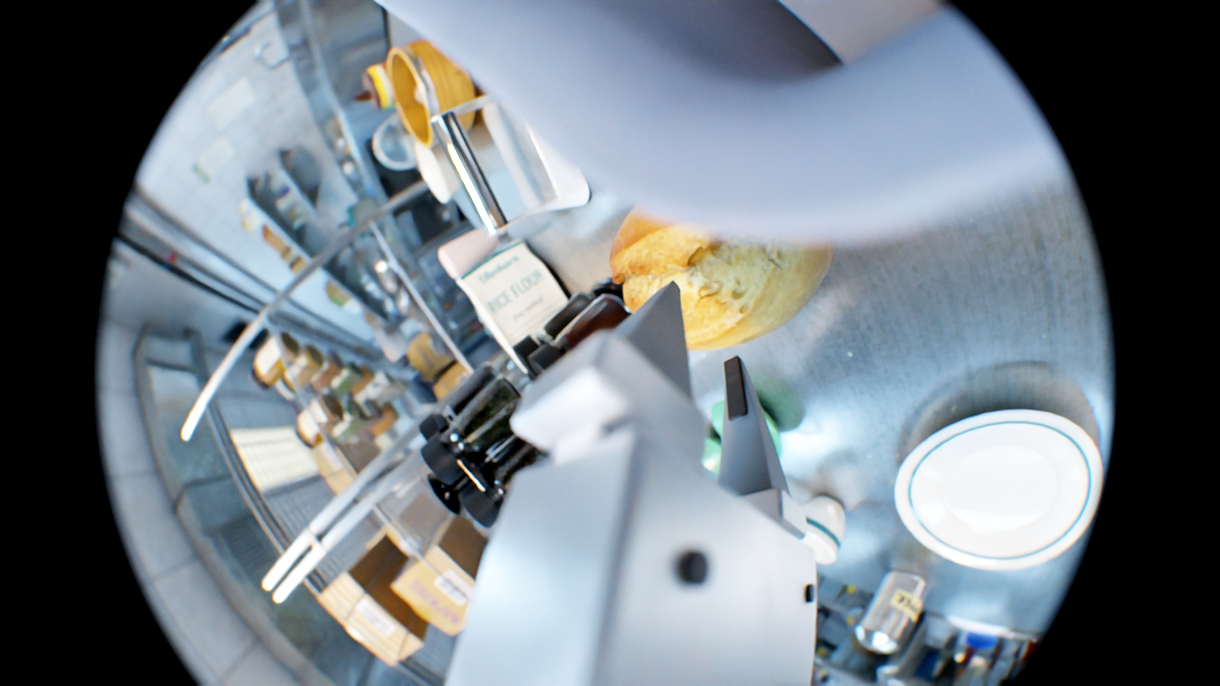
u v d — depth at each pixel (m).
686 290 0.129
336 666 0.716
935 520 0.128
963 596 0.109
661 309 0.082
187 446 0.570
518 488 0.055
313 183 1.355
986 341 0.068
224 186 0.615
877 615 0.175
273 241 1.236
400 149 0.357
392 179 2.063
